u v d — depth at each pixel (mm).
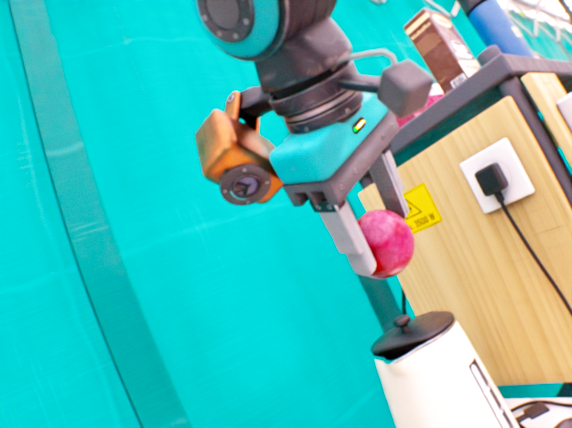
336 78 250
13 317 546
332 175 263
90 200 582
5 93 649
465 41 1956
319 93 251
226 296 729
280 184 306
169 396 535
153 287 693
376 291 919
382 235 322
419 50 643
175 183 766
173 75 846
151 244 717
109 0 842
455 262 606
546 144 470
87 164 599
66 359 558
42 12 651
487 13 729
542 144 472
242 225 797
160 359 549
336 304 854
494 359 584
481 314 587
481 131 515
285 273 811
